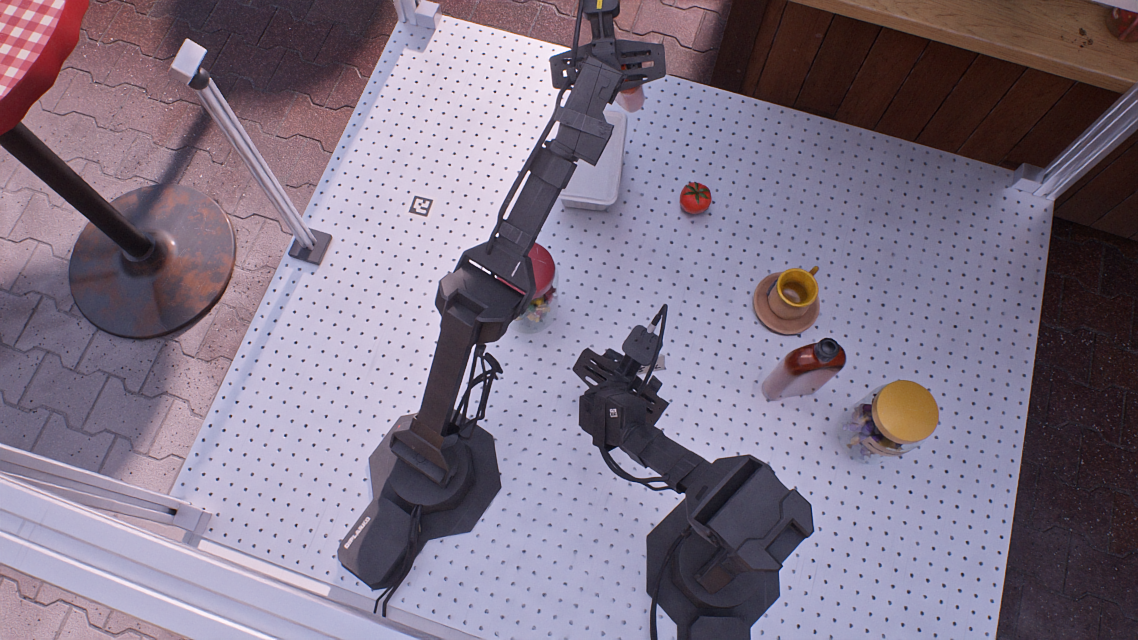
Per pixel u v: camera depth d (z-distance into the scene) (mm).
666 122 1533
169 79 2496
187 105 2462
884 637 1222
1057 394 2133
